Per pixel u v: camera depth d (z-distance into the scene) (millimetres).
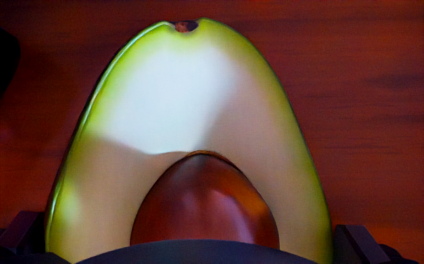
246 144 229
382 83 261
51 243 210
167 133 222
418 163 261
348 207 261
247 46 231
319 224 236
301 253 233
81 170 213
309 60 262
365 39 262
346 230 228
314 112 262
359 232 227
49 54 264
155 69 221
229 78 228
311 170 236
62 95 264
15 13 265
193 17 263
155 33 222
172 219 209
